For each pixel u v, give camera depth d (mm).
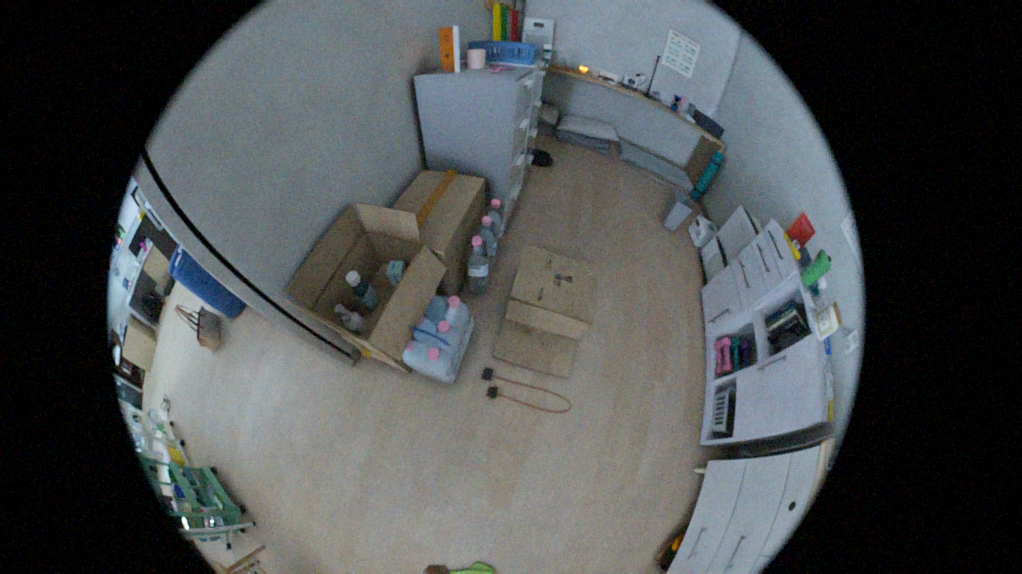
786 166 414
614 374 974
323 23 179
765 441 492
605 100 1665
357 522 664
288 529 560
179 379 775
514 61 741
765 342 582
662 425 856
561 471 802
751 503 256
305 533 577
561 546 643
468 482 787
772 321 576
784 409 319
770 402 410
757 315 642
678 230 1411
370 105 541
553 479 789
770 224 516
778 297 509
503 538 674
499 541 668
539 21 963
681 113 1155
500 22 783
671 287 1181
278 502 625
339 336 834
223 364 911
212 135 145
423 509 726
